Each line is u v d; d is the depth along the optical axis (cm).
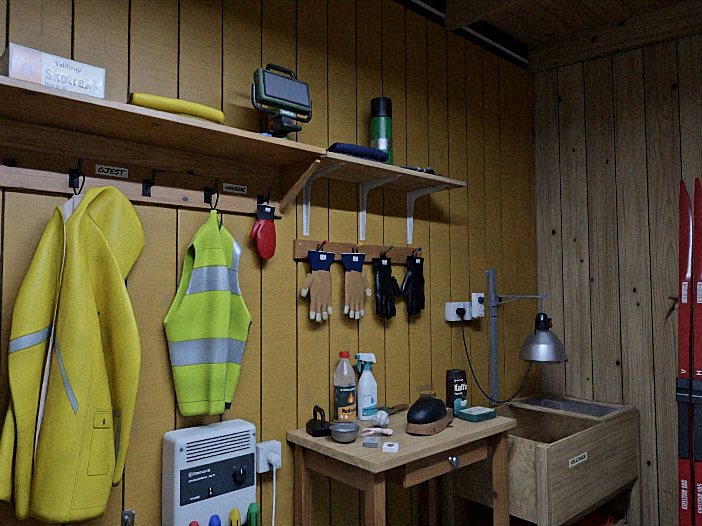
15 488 117.0
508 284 275.2
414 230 227.3
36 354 118.7
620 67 264.0
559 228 286.5
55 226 125.4
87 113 123.6
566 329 282.0
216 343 151.5
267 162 171.5
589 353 272.3
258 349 173.0
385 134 197.5
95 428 122.2
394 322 216.6
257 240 168.0
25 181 128.8
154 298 150.8
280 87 156.6
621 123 263.0
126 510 143.0
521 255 285.0
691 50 240.2
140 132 138.5
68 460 117.1
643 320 252.8
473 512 247.9
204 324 153.6
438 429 174.8
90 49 141.9
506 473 192.0
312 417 186.6
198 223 160.7
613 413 235.0
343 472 159.8
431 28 240.8
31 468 119.4
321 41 196.4
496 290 262.6
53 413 119.9
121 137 142.8
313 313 181.6
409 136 227.6
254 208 171.9
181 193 155.4
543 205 294.0
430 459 164.3
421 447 159.3
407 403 219.9
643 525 250.5
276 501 175.2
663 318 246.2
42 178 131.3
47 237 124.1
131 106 123.1
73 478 116.9
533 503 198.1
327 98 197.9
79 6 140.5
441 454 168.0
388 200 217.2
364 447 159.7
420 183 207.1
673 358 242.6
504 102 279.8
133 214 143.6
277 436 176.5
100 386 125.5
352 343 200.7
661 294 247.1
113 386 131.9
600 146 270.7
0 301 126.4
